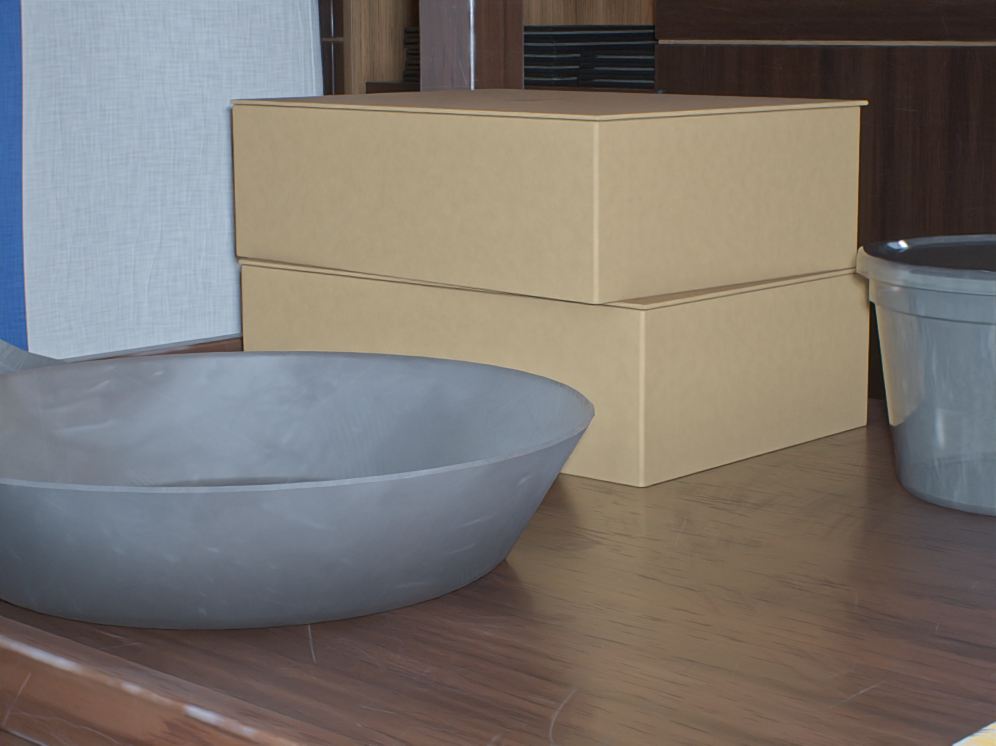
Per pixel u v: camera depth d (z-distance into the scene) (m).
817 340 0.763
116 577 0.520
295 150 0.790
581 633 0.532
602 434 0.702
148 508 0.502
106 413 0.675
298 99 0.812
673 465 0.705
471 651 0.518
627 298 0.693
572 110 0.707
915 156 1.888
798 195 0.747
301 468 0.682
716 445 0.722
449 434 0.666
